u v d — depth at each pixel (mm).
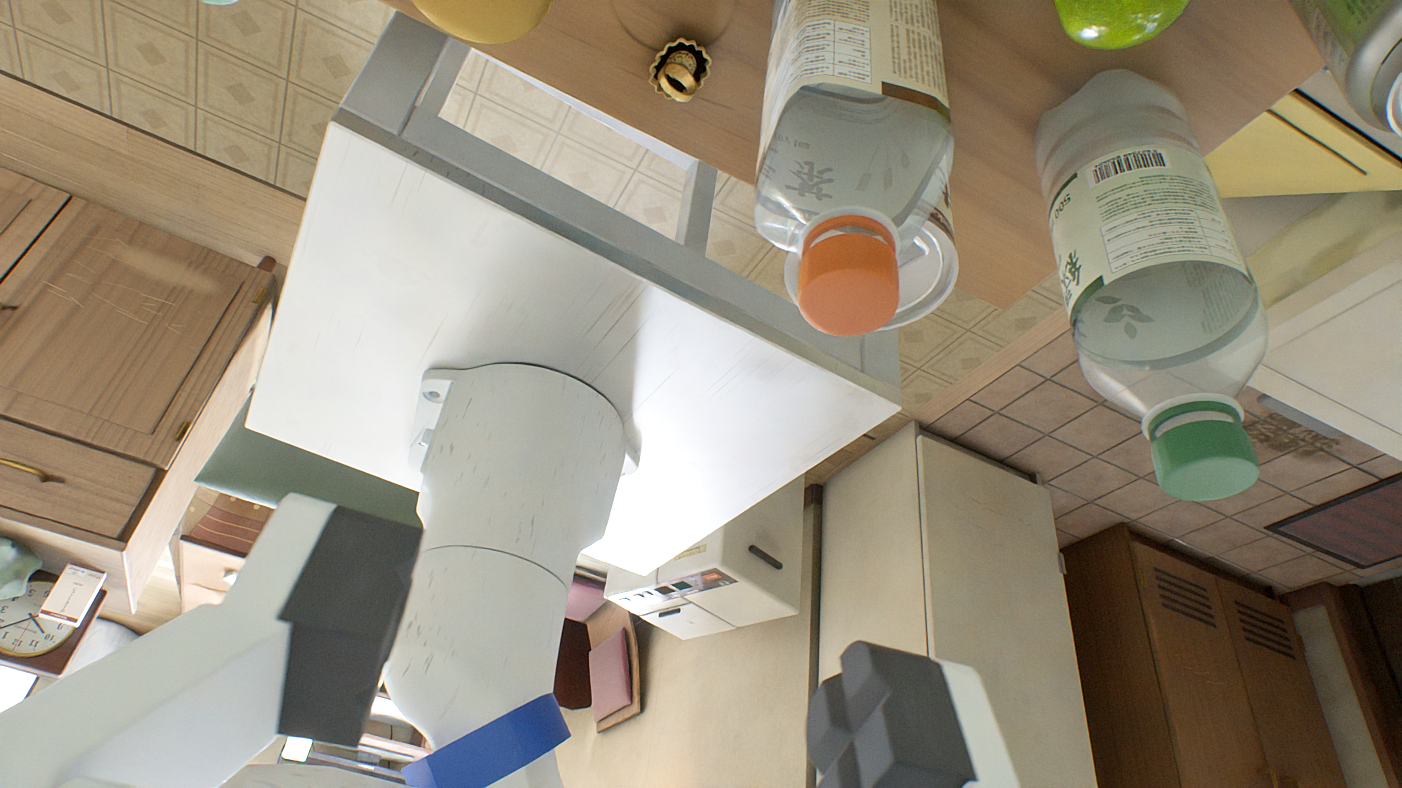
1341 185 761
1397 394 860
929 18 311
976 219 482
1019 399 1868
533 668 524
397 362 635
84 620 1495
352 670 78
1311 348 826
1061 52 398
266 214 1736
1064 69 404
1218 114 411
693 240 1122
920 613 1705
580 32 424
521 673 515
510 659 513
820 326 268
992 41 398
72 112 1590
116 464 1455
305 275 569
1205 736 1900
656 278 533
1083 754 1664
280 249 1817
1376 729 2063
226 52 1435
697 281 553
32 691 4262
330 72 1438
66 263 1588
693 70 429
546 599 550
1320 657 2240
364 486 1614
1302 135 701
